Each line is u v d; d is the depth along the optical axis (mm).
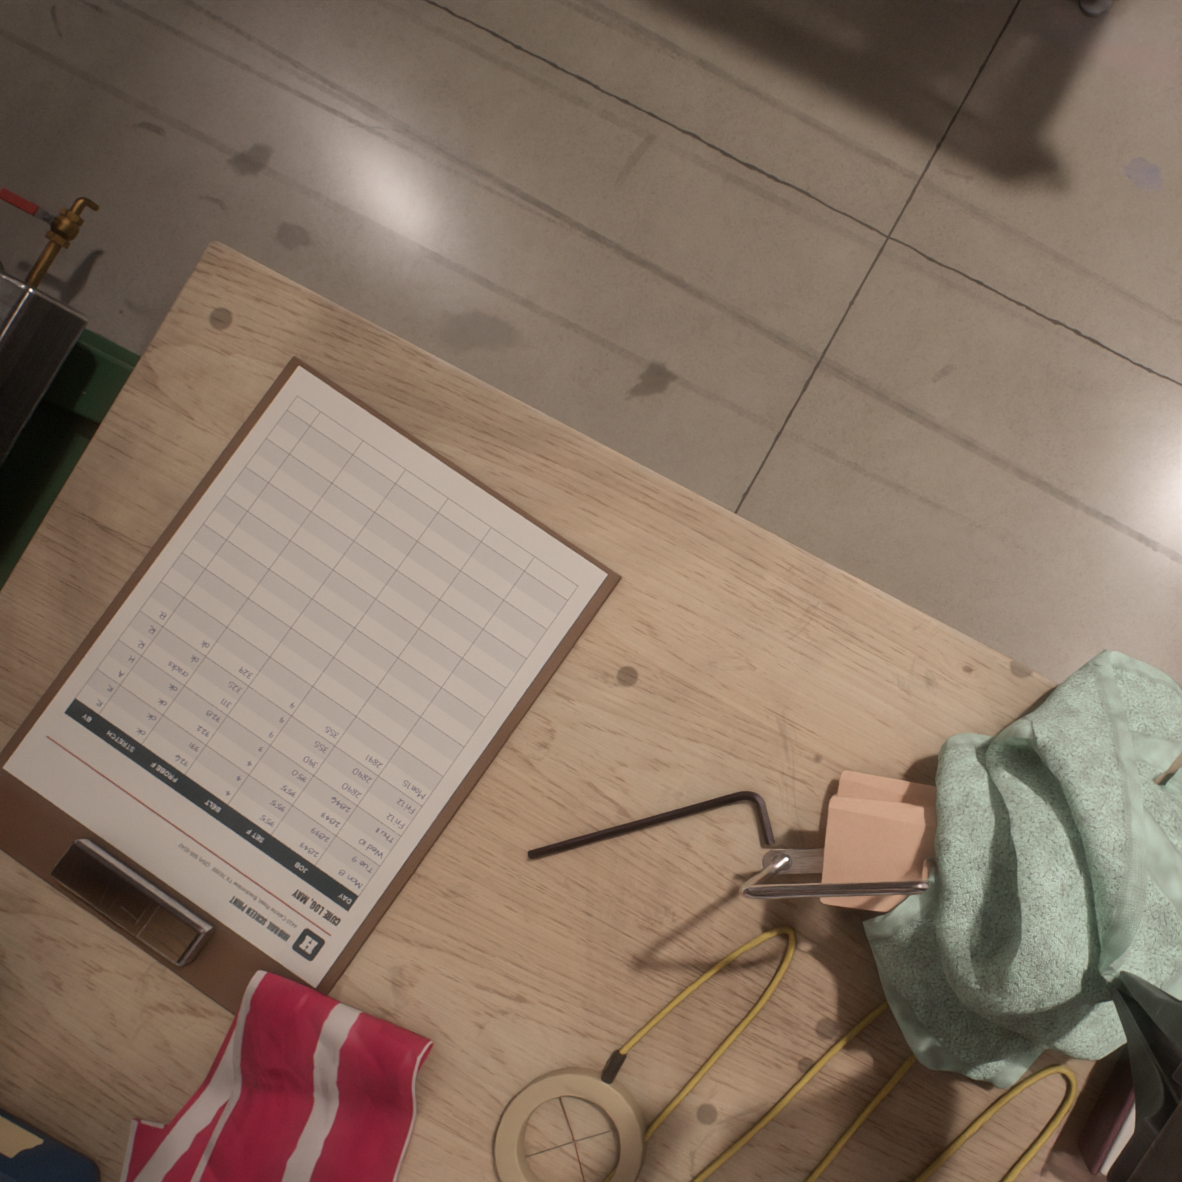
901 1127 382
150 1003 385
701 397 1323
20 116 1350
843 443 1319
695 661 395
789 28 1360
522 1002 385
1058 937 291
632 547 398
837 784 391
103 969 386
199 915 383
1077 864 304
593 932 387
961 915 315
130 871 381
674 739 393
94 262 1336
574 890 388
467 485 396
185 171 1345
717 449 1319
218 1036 384
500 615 393
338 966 383
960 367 1327
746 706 394
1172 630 1302
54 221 1210
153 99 1352
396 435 398
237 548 394
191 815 387
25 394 425
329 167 1345
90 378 463
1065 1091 383
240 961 383
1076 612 1304
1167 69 1356
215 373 403
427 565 394
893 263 1337
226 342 404
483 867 389
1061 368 1327
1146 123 1350
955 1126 382
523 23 1360
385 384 403
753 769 392
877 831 340
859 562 1308
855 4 1362
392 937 387
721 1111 383
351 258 1337
